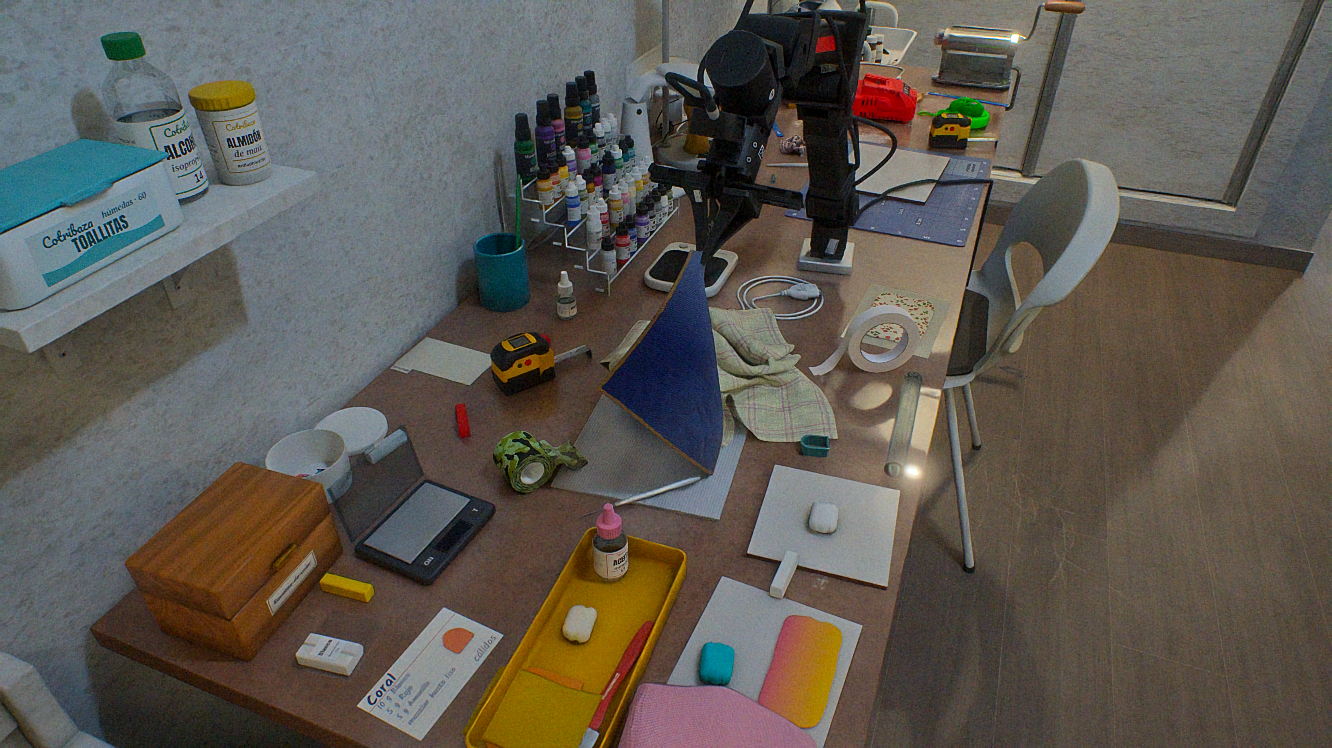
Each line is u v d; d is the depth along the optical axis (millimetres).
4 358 732
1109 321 2679
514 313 1335
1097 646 1699
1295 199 2830
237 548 801
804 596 880
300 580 867
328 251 1072
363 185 1106
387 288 1198
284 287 1015
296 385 1071
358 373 1180
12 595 785
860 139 1942
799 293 1355
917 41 3060
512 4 1336
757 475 1029
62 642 843
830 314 1328
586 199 1404
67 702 864
